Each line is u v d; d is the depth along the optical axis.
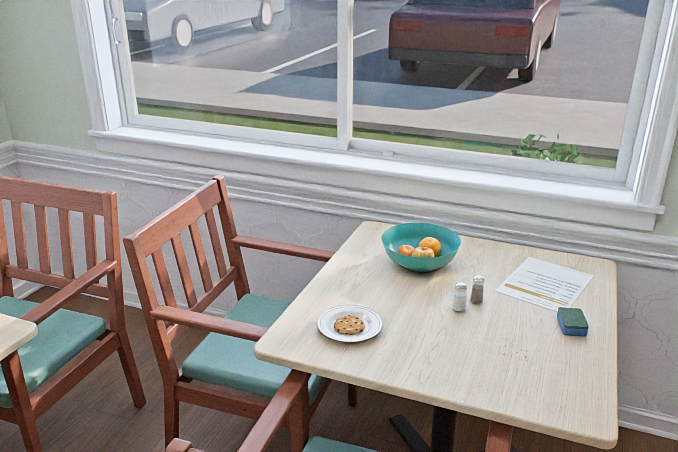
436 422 2.037
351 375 1.543
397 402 2.543
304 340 1.674
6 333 1.701
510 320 1.763
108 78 2.752
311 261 2.675
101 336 2.343
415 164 2.407
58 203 2.238
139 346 2.886
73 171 2.975
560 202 2.160
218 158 2.626
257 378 1.965
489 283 1.950
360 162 2.427
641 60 2.029
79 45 2.652
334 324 1.714
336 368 1.566
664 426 2.359
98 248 3.138
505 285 1.937
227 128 2.692
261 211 2.669
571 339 1.681
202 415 2.472
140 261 1.861
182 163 2.728
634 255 2.147
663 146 1.967
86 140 2.883
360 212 2.484
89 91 2.735
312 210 2.558
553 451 2.303
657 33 1.981
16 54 2.834
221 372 1.995
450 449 2.079
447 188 2.296
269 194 2.604
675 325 2.195
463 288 1.767
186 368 2.030
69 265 2.306
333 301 1.853
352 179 2.428
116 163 2.847
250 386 1.966
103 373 2.708
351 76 2.434
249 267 2.818
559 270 2.025
